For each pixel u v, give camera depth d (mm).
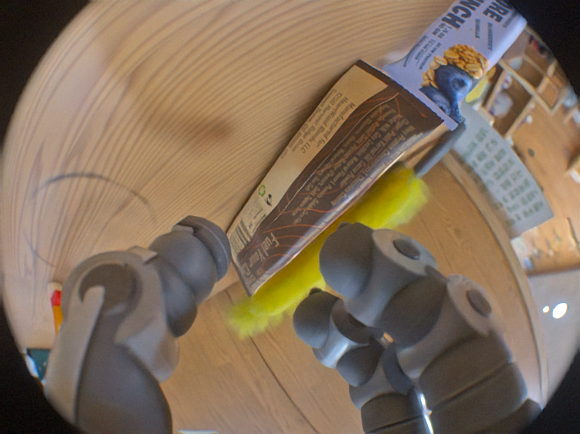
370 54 91
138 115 62
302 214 120
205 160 107
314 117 110
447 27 59
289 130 122
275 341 305
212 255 59
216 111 85
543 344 146
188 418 290
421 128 77
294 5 52
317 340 64
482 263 251
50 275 75
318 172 109
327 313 66
